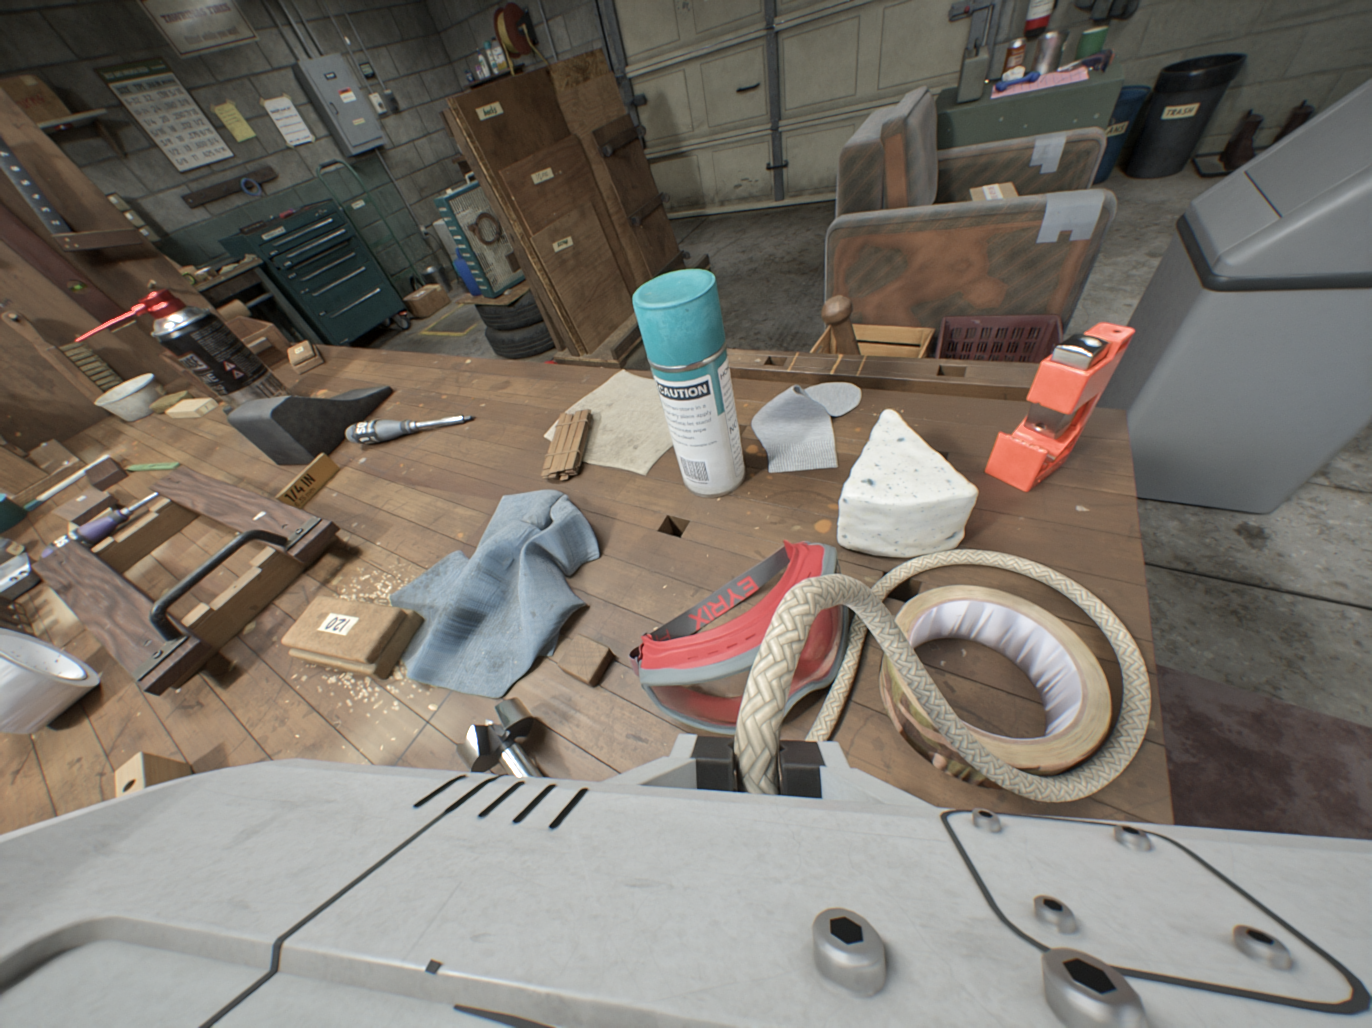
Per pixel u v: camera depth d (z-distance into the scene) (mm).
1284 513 1137
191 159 2974
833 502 410
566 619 382
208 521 670
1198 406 1034
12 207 1003
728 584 363
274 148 3310
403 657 408
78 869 55
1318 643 945
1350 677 897
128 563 631
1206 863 51
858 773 93
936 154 1740
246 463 776
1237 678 939
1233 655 967
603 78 2475
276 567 506
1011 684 280
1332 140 819
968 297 1561
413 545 515
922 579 340
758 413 505
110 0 2600
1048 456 361
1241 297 877
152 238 2800
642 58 3452
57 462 954
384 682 396
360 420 769
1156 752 243
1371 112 787
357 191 3797
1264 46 2213
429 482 596
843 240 1621
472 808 67
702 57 3274
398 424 681
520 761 298
